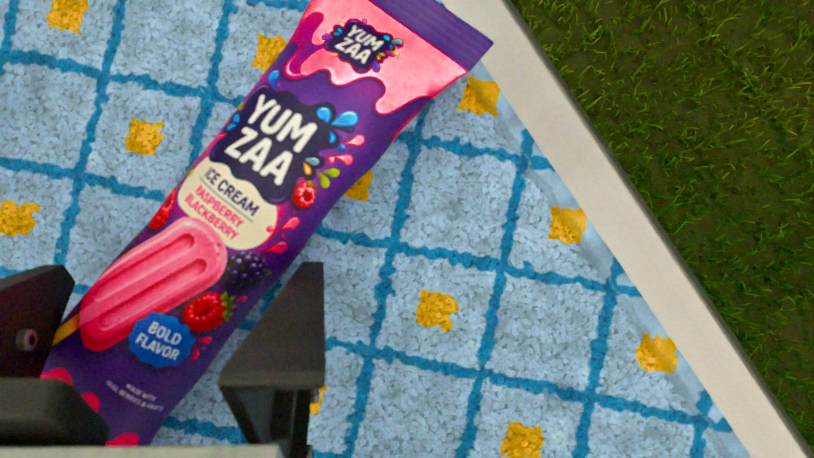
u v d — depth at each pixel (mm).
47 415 108
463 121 228
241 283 197
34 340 189
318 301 163
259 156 195
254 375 116
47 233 230
